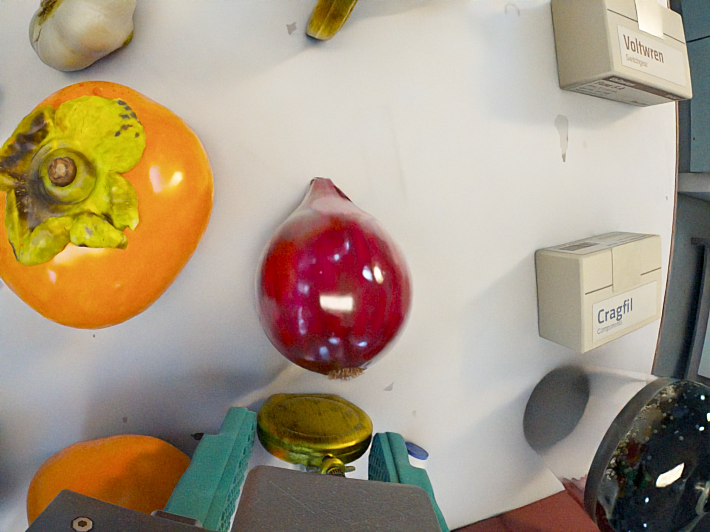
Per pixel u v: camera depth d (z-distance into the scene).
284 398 0.177
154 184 0.108
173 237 0.115
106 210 0.100
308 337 0.130
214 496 0.099
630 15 0.173
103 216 0.100
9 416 0.149
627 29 0.172
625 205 0.235
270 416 0.158
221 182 0.167
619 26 0.170
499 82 0.198
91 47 0.117
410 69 0.184
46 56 0.114
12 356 0.148
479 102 0.196
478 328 0.212
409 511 0.060
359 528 0.054
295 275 0.129
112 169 0.101
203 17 0.154
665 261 0.255
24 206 0.093
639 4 0.174
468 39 0.190
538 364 0.228
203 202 0.124
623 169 0.232
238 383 0.180
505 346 0.219
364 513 0.058
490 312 0.213
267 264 0.138
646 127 0.235
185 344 0.171
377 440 0.153
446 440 0.216
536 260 0.216
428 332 0.204
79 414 0.160
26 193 0.093
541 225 0.216
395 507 0.060
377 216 0.188
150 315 0.165
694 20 1.104
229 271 0.173
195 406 0.175
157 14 0.148
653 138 0.238
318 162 0.177
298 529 0.052
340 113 0.177
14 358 0.148
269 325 0.138
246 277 0.175
